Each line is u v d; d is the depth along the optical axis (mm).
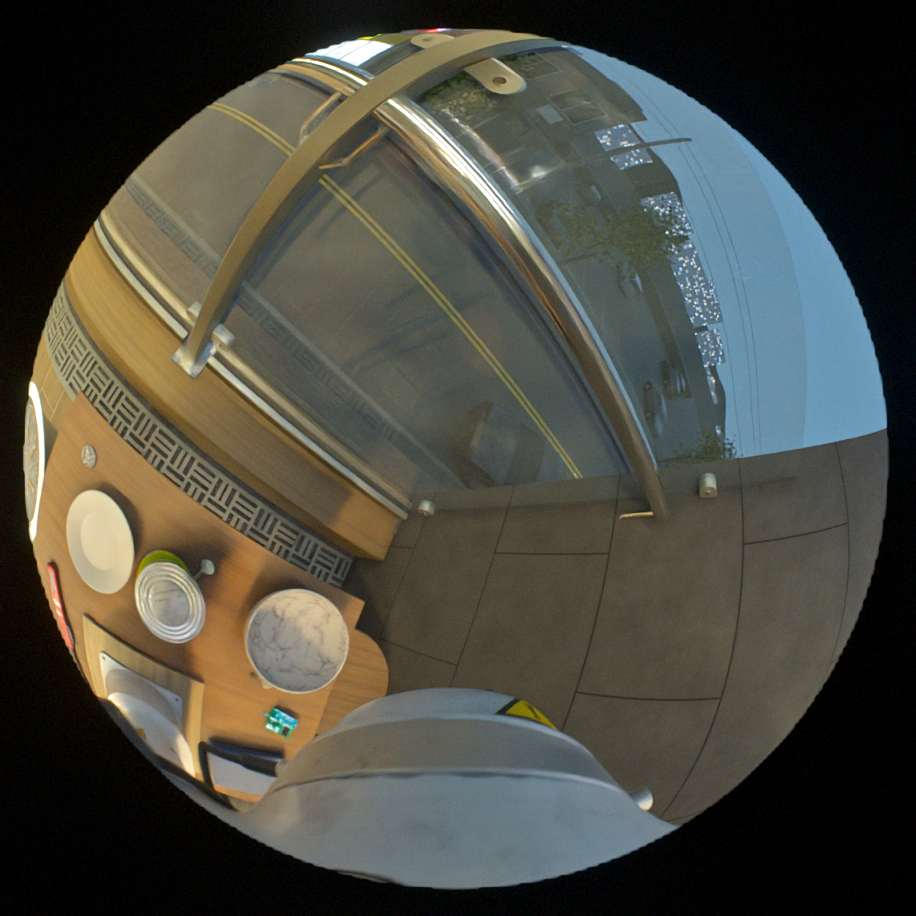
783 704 239
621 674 538
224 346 724
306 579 432
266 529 1053
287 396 1064
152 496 295
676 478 707
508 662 701
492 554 918
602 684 548
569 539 804
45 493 152
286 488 957
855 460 345
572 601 705
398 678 836
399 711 82
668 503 643
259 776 263
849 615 196
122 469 266
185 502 327
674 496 687
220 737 269
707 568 550
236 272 452
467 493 1115
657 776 335
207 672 297
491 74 177
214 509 928
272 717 331
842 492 362
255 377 912
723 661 417
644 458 542
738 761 221
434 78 184
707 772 262
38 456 189
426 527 1138
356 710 92
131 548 248
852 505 323
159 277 702
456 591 914
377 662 781
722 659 421
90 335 552
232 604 349
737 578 492
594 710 520
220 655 318
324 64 130
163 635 206
